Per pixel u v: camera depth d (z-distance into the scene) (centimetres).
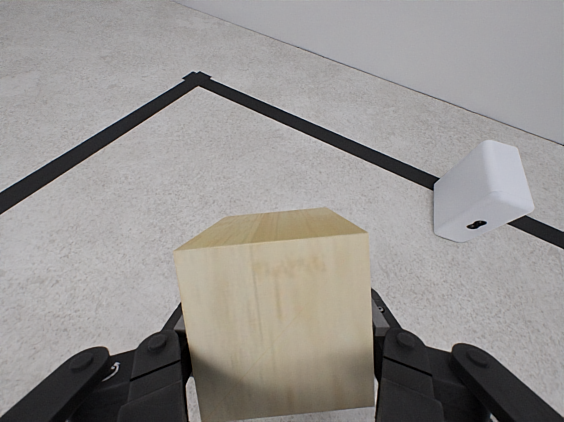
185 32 44.2
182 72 37.1
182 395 5.3
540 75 30.9
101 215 22.9
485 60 32.6
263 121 32.4
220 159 28.0
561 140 34.9
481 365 6.1
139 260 20.8
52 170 25.1
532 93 32.6
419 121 35.4
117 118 30.3
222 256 6.7
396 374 5.9
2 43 37.2
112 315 18.4
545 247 25.2
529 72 31.2
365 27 36.8
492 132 35.5
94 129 28.9
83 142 27.6
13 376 16.0
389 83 40.5
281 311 7.0
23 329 17.4
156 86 34.6
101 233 21.9
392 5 33.2
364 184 27.8
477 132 35.2
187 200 24.6
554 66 29.7
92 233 21.8
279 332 7.1
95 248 21.1
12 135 27.3
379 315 8.2
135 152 27.5
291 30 43.0
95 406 6.0
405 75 39.0
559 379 18.6
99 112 30.6
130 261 20.7
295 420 16.0
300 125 32.5
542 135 35.6
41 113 29.6
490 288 22.2
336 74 40.7
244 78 37.6
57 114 29.7
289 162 28.7
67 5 46.1
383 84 40.2
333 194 26.6
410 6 32.3
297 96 36.2
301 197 26.0
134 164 26.5
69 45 38.5
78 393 5.5
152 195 24.5
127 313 18.6
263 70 39.4
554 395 18.0
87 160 26.3
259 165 28.0
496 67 32.5
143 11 47.5
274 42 45.1
